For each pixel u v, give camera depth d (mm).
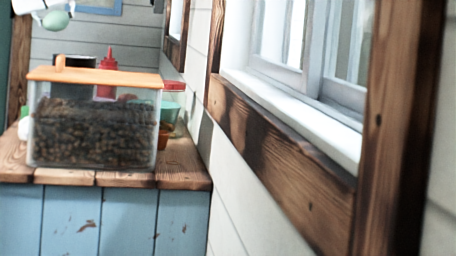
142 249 1294
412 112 407
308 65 912
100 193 1271
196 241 1315
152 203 1292
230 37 1341
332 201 532
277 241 773
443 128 400
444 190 392
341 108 821
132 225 1287
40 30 3608
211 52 1357
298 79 956
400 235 411
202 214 1313
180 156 1502
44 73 1285
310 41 911
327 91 898
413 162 409
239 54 1347
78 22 3646
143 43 3724
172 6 3046
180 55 2121
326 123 723
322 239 549
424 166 411
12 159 1323
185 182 1287
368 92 475
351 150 578
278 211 781
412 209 411
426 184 412
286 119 780
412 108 406
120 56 3704
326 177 553
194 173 1355
